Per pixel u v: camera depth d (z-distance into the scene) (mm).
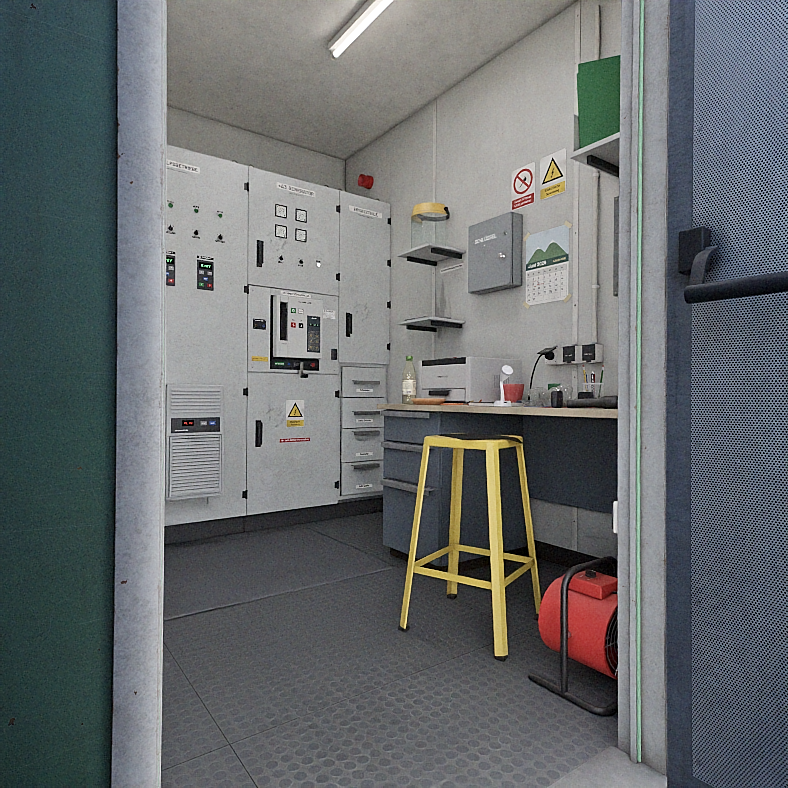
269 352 3140
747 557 960
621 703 1203
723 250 993
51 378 492
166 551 2688
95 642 513
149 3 538
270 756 1179
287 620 1884
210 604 2010
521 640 1741
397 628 1823
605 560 1513
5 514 473
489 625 1852
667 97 1133
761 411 945
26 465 481
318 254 3330
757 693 949
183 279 2857
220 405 2771
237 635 1766
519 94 2744
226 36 2727
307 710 1350
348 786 1091
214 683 1474
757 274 951
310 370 3313
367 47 2801
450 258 3156
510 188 2787
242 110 3424
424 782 1103
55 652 495
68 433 500
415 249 2991
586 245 2421
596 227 2357
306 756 1180
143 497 533
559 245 2535
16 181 478
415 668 1558
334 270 3396
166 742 1227
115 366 523
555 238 2554
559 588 1513
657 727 1138
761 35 952
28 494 482
